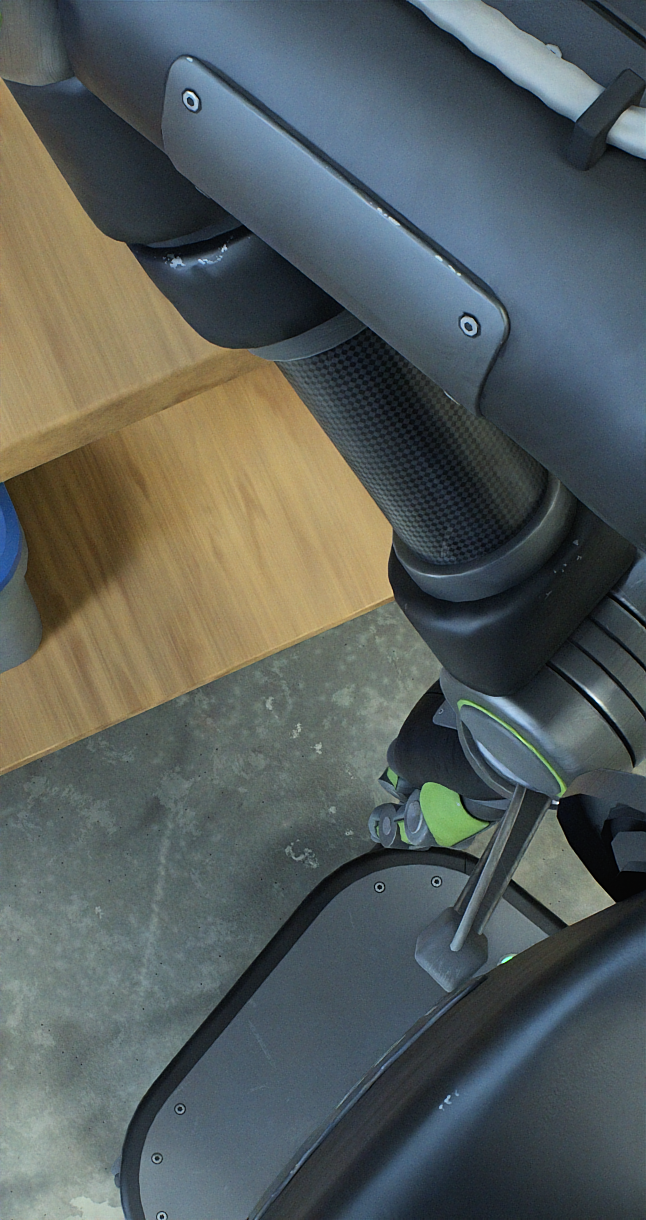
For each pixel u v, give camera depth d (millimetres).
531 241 247
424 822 665
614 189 239
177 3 259
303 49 252
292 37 252
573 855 1489
